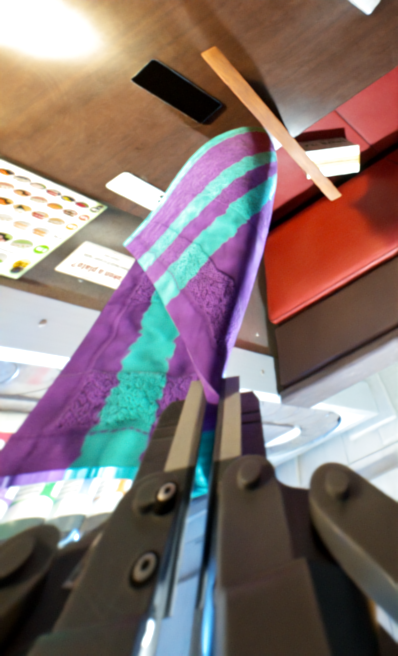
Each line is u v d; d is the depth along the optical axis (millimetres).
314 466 627
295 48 465
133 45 416
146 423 80
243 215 154
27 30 382
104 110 453
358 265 552
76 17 385
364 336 444
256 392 429
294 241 757
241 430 64
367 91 816
